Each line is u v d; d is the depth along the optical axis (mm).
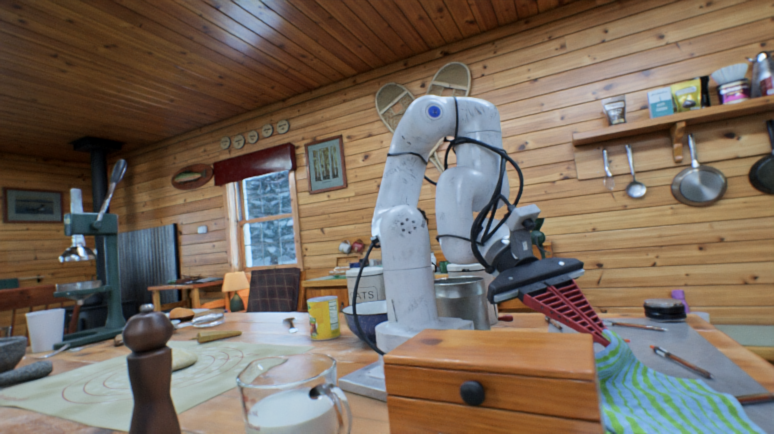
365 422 463
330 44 2692
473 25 2620
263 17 2316
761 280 2033
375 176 3135
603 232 2375
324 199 3371
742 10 2087
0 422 573
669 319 768
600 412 258
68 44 2408
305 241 3461
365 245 3168
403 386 330
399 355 337
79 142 4196
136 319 435
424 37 2716
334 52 2808
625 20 2340
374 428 445
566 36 2491
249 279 3778
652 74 2271
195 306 3539
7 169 4349
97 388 689
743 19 2084
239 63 2843
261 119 3739
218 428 484
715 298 2120
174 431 439
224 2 2147
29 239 4444
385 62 3036
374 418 471
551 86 2528
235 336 1038
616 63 2358
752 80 2011
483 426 296
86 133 3985
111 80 2915
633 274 2298
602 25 2397
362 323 791
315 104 3434
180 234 4285
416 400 324
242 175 3721
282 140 3609
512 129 2638
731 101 1951
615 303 2339
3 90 2914
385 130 3100
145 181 4611
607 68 2380
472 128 604
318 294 2691
